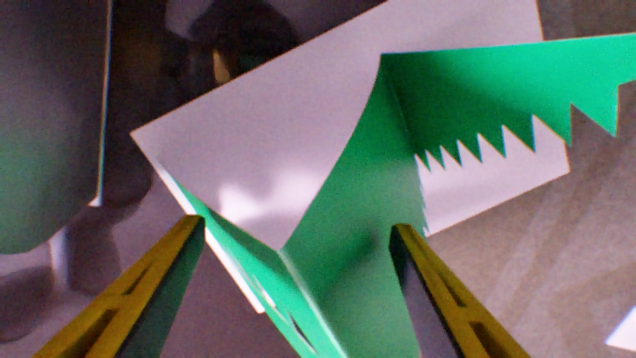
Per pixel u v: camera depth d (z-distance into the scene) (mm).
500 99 123
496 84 121
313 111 174
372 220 102
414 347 113
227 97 167
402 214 127
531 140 121
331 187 85
